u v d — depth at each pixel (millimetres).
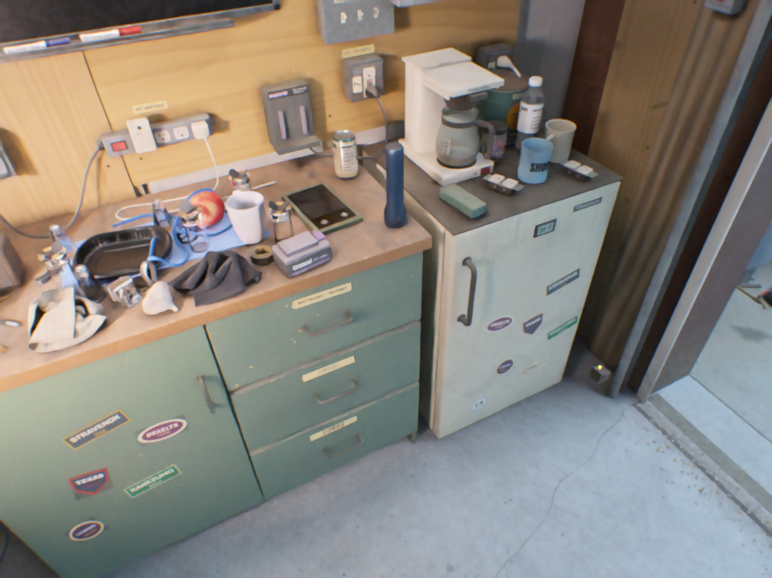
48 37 1149
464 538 1640
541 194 1414
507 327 1641
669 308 1757
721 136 1322
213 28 1230
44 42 1119
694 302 1711
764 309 2202
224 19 1277
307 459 1609
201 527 1563
